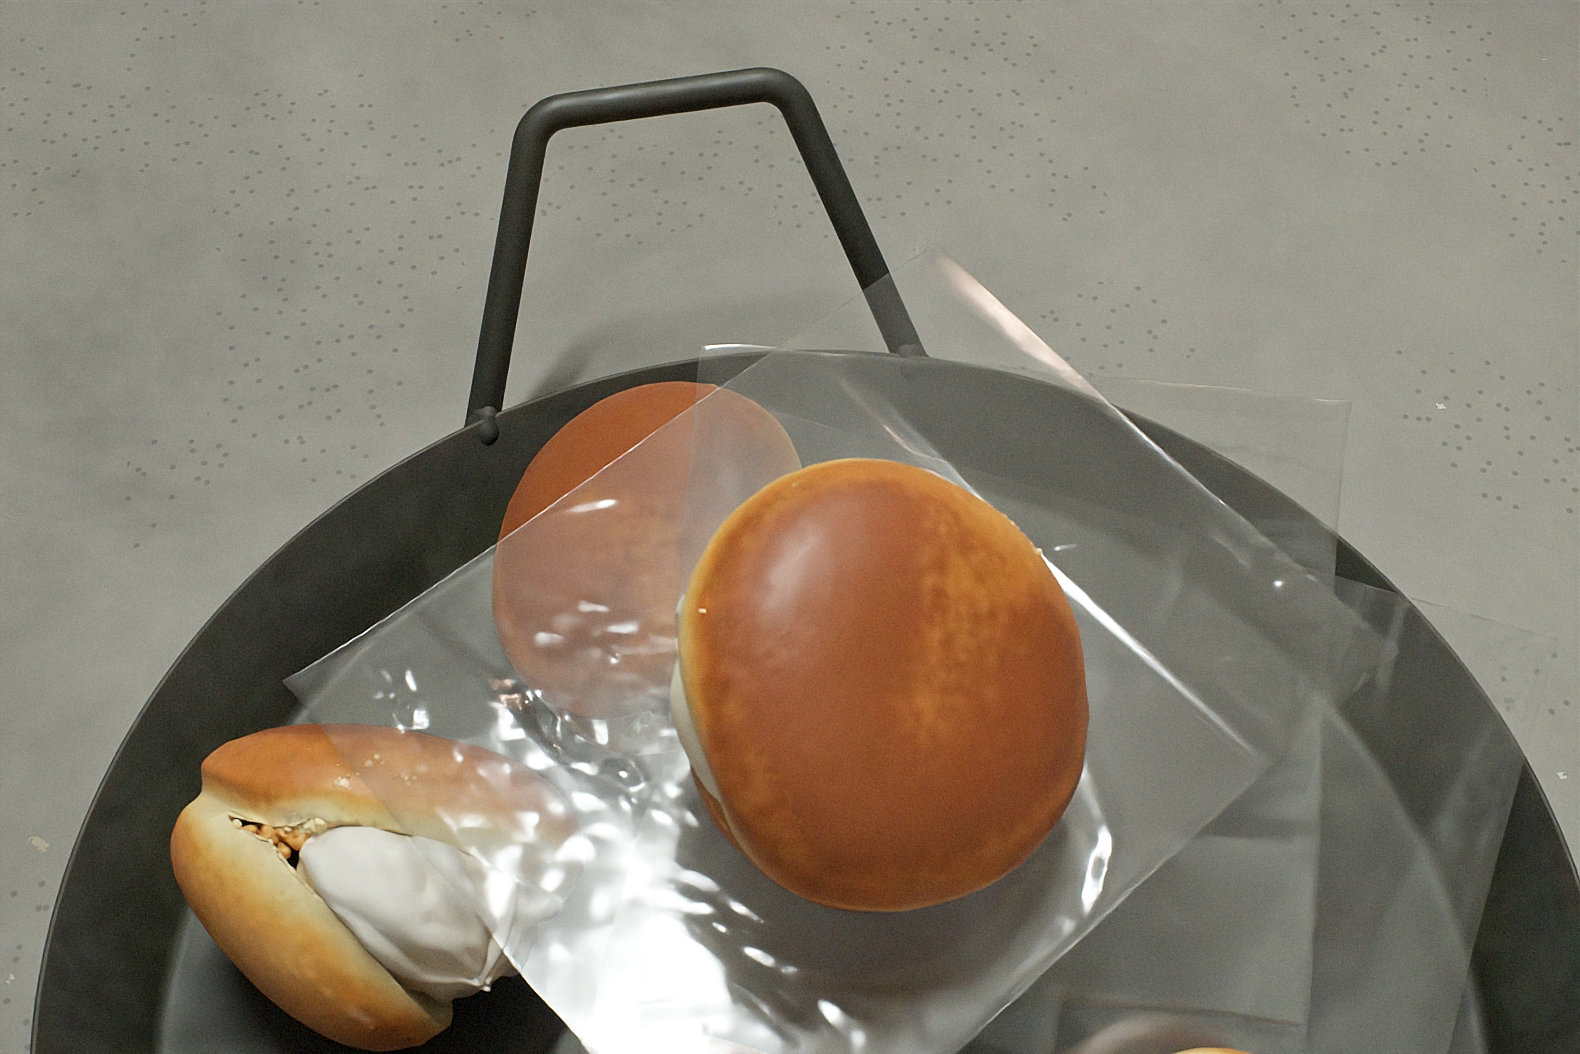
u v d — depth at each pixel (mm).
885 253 751
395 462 699
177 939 603
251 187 767
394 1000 532
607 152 777
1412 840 623
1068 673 483
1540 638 664
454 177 770
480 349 664
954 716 462
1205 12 820
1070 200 765
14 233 754
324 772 529
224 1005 593
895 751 455
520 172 649
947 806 461
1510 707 650
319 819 527
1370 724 639
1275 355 726
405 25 813
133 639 661
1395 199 766
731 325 732
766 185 768
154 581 673
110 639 661
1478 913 604
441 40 809
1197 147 780
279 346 726
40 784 633
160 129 782
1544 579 676
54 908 574
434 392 715
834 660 451
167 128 783
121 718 646
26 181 768
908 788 457
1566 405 715
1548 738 645
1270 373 722
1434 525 688
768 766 449
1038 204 764
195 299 737
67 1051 561
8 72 798
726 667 452
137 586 672
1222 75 801
